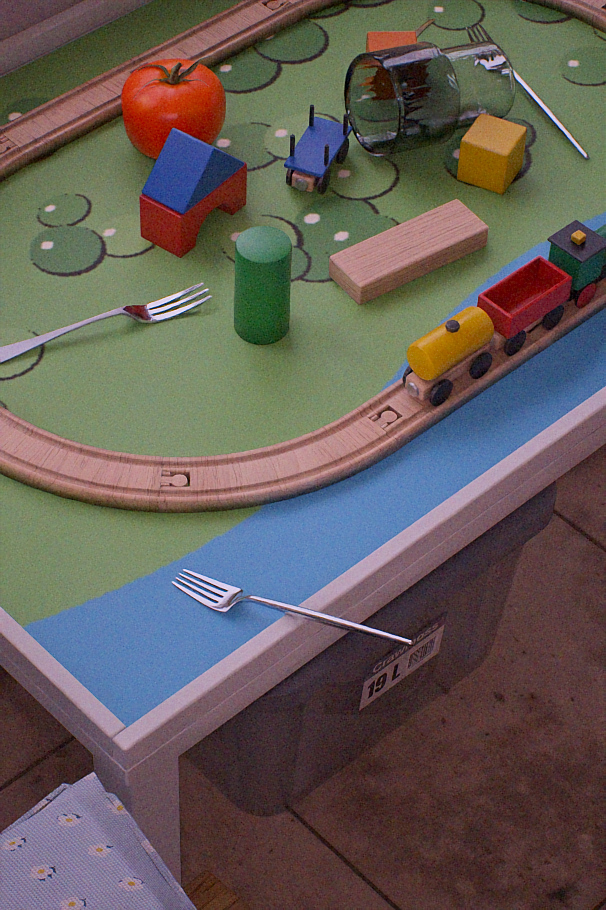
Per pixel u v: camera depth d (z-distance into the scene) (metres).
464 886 1.884
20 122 1.661
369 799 1.943
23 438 1.429
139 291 1.547
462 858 1.904
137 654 1.322
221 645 1.329
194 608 1.349
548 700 2.026
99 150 1.655
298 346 1.513
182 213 1.545
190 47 1.730
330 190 1.631
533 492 1.519
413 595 1.800
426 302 1.549
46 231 1.589
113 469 1.412
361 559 1.380
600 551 2.155
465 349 1.447
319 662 1.749
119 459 1.422
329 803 1.939
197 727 1.296
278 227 1.600
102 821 1.035
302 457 1.425
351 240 1.592
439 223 1.579
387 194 1.630
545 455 1.430
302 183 1.611
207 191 1.558
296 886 1.879
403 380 1.468
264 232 1.476
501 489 1.411
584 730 2.003
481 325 1.453
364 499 1.416
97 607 1.347
